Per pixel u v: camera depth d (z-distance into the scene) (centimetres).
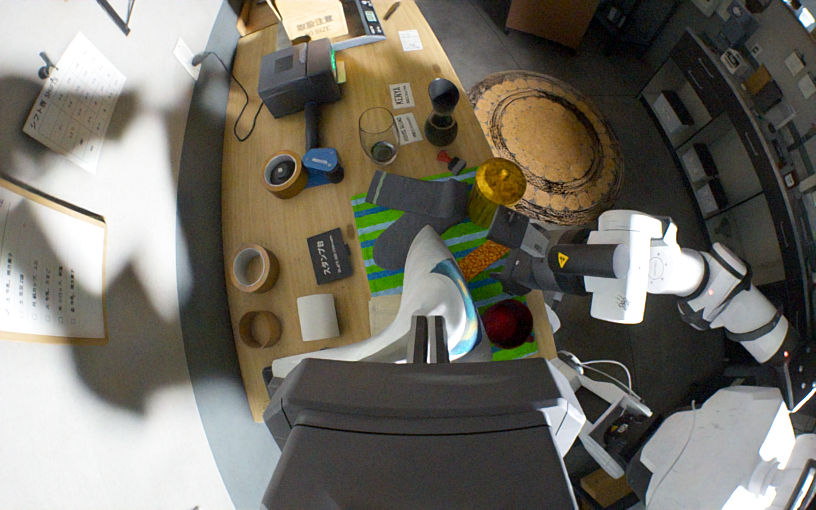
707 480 13.3
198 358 43.6
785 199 58.0
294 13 59.2
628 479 31.0
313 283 59.7
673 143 149.5
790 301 57.1
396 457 6.5
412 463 6.3
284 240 62.3
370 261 60.0
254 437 50.4
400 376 9.4
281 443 9.2
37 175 15.1
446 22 194.0
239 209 64.9
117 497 13.6
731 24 61.5
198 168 57.3
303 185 63.8
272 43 80.3
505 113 168.3
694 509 11.7
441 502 5.1
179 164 49.7
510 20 170.0
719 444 16.0
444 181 61.3
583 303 138.5
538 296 56.7
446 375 9.3
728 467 11.9
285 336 57.3
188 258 48.9
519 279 41.3
